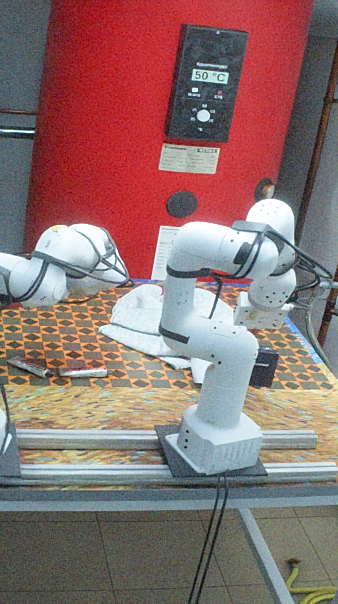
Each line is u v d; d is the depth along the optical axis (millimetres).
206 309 2283
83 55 2388
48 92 2555
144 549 2598
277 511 2869
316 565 2616
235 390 1528
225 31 2234
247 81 2384
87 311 2223
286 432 1733
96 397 1825
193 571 2528
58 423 1708
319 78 3335
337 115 3160
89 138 2464
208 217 2551
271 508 2882
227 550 2642
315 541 2733
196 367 1902
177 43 2283
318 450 1736
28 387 1825
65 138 2519
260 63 2378
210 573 2528
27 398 1782
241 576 2530
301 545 2706
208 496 1575
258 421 1817
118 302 2282
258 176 2596
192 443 1562
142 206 2500
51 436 1609
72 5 2375
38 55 3457
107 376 1915
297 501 1640
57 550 2539
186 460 1580
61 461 1586
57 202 2610
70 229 1569
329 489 1627
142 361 2004
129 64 2329
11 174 3681
